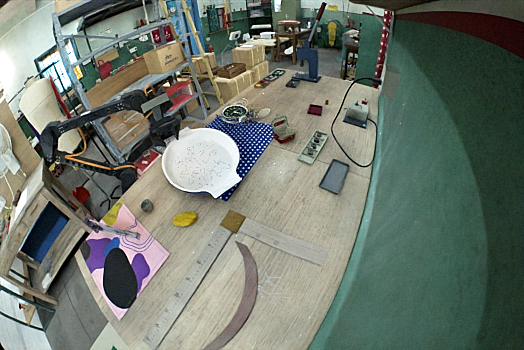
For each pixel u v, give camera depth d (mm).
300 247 384
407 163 228
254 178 538
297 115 750
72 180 1792
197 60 2329
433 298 63
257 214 457
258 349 236
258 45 2543
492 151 53
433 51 160
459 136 98
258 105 829
